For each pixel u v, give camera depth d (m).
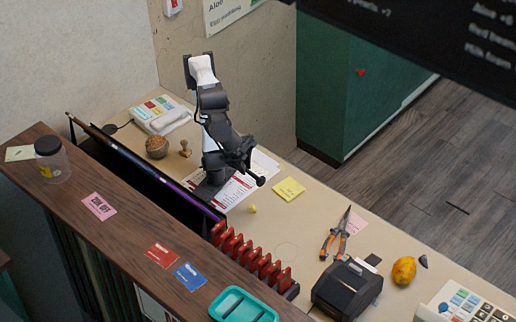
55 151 2.057
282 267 2.094
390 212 3.440
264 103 3.346
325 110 3.430
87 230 2.002
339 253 2.096
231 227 2.054
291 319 1.777
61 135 2.453
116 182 2.131
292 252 2.132
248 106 3.257
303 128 3.633
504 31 0.873
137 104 2.641
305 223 2.210
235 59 3.012
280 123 3.549
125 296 2.412
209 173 2.291
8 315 2.362
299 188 2.299
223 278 1.872
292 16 3.184
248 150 2.036
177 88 2.807
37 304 2.777
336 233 2.154
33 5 2.119
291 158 3.723
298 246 2.148
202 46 2.803
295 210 2.249
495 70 0.914
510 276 3.156
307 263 2.102
